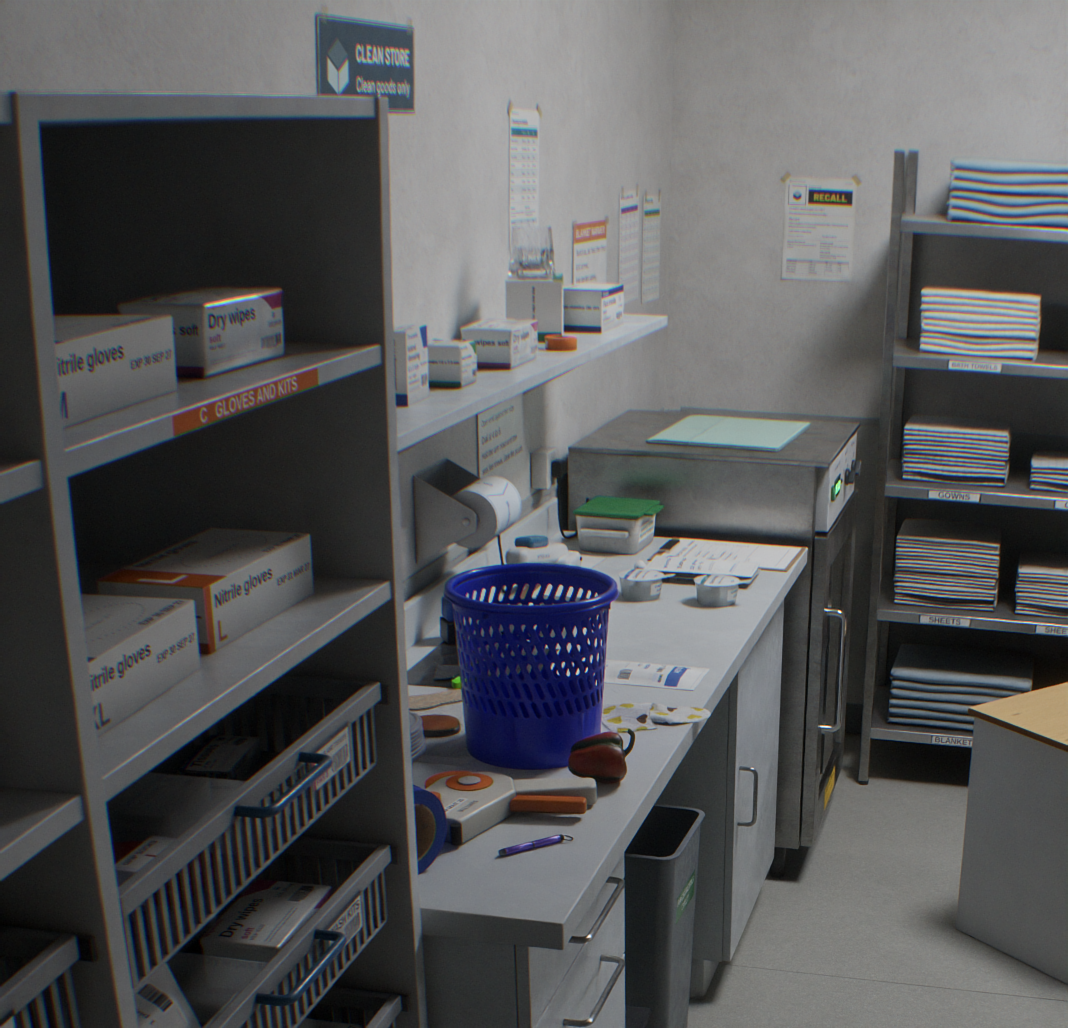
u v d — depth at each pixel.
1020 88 4.525
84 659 1.254
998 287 4.773
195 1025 1.725
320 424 1.815
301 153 1.689
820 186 4.729
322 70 2.462
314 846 2.003
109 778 1.320
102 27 1.859
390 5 2.677
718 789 3.565
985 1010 3.789
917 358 4.471
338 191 1.701
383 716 1.954
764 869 4.114
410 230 2.917
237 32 2.186
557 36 3.580
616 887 2.422
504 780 2.409
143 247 1.758
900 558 4.787
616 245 4.295
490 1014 2.169
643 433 4.165
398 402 2.476
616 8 4.004
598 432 4.161
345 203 1.706
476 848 2.282
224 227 1.735
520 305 3.183
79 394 1.293
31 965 1.261
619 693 2.898
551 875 2.211
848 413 5.001
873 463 5.054
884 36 4.522
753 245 4.833
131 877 1.412
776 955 3.998
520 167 3.457
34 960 1.268
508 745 2.536
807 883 4.373
